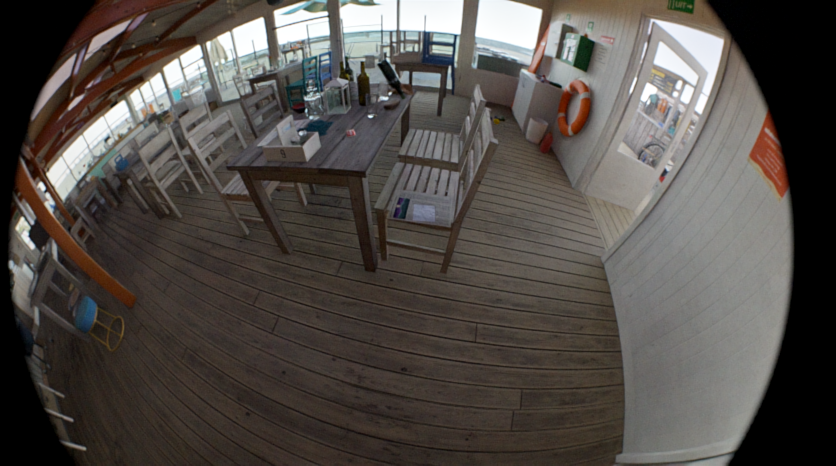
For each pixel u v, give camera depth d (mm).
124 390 673
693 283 561
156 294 1222
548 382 993
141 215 1834
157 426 632
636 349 900
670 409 442
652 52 659
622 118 1267
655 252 907
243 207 1815
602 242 1617
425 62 2468
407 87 1426
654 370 685
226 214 1765
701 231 529
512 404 943
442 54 2965
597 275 1410
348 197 1863
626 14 640
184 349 1014
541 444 781
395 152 2310
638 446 514
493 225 1695
